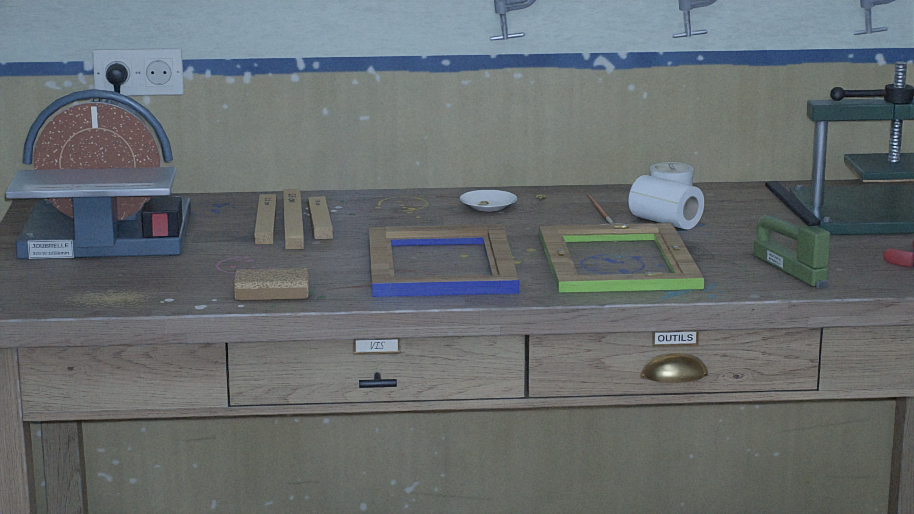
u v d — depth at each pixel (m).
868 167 3.130
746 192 3.317
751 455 3.563
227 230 3.112
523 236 3.077
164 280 2.871
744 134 3.361
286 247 3.014
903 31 3.321
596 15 3.276
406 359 2.805
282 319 2.734
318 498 3.532
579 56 3.296
